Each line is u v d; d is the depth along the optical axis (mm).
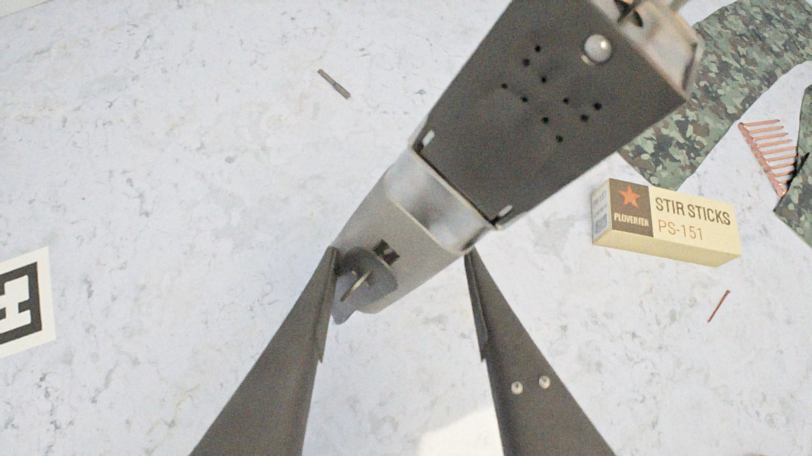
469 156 111
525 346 131
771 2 667
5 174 414
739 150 509
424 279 160
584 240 436
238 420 108
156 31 512
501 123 99
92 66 482
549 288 412
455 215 129
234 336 370
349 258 152
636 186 421
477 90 97
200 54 500
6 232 388
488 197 115
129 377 347
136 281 382
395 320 388
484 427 355
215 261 396
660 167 482
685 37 92
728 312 415
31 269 376
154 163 434
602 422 363
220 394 349
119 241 396
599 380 378
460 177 116
